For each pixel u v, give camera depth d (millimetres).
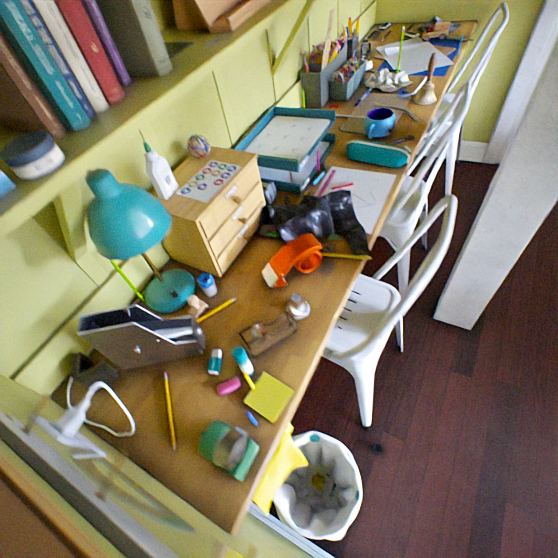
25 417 453
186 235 810
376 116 1206
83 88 490
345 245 897
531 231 1001
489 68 1795
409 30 1743
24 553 155
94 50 478
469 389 1323
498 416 1248
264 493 683
